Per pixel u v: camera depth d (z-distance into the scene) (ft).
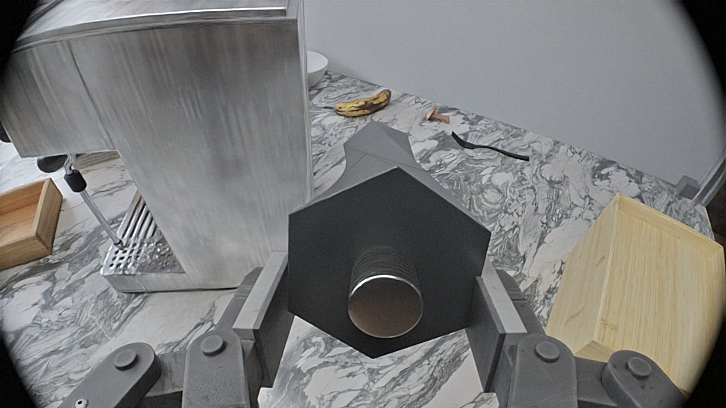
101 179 1.993
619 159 2.409
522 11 2.134
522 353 0.218
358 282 0.260
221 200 1.102
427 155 2.331
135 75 0.765
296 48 0.778
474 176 2.196
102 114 0.822
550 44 2.177
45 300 1.389
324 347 1.362
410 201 0.283
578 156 2.444
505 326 0.247
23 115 0.774
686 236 1.292
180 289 1.468
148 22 0.706
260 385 0.266
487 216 1.942
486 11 2.246
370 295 0.259
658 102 2.030
